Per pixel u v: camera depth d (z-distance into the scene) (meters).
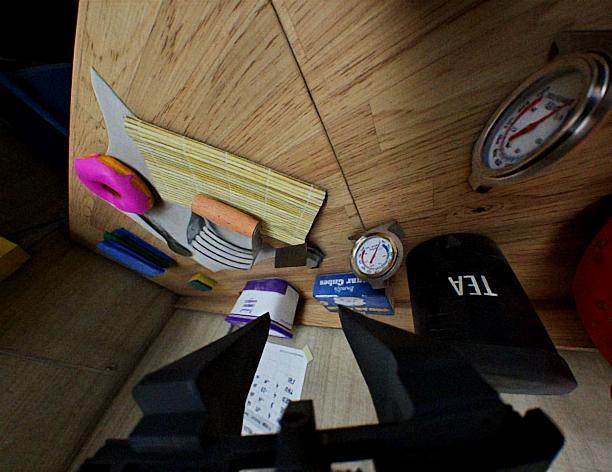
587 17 0.072
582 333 0.201
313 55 0.111
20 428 0.489
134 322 0.793
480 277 0.152
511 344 0.116
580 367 0.195
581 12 0.071
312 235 0.259
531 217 0.156
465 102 0.110
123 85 0.153
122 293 0.773
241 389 0.088
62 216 0.645
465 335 0.134
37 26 0.465
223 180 0.205
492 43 0.088
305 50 0.110
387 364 0.067
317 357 0.379
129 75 0.145
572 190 0.130
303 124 0.146
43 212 0.610
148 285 0.861
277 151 0.170
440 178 0.152
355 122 0.135
